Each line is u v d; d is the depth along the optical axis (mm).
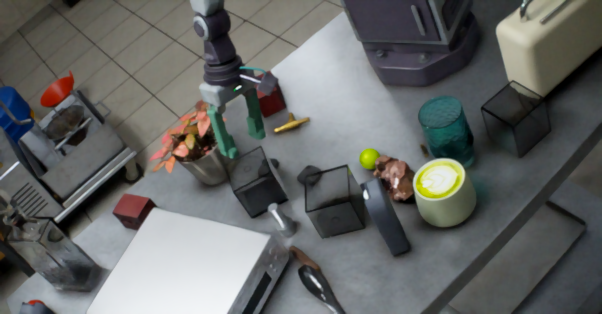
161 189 1423
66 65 4005
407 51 1325
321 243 1166
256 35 3372
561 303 1606
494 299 1691
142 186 1455
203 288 1093
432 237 1085
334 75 1448
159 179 1448
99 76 3739
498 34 1125
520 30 1087
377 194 1002
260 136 1218
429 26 1239
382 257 1098
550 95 1179
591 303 1569
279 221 1185
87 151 2767
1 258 2672
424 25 1243
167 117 3207
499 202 1077
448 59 1289
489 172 1124
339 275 1107
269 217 1252
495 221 1056
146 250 1203
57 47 4233
